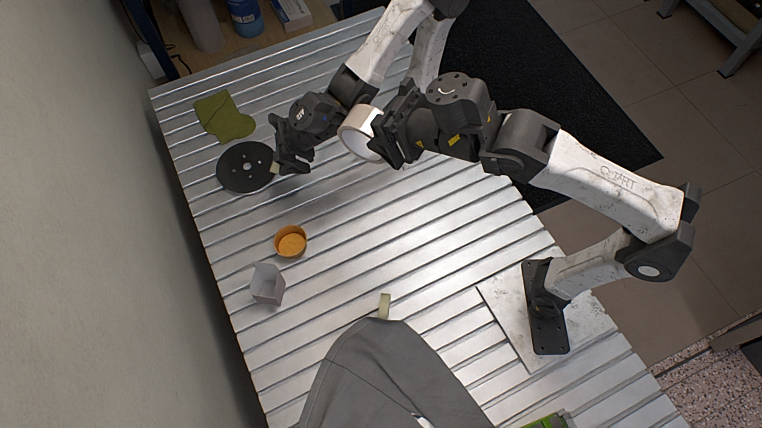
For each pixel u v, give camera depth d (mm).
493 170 636
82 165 759
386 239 1124
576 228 1919
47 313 496
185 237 1271
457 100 592
